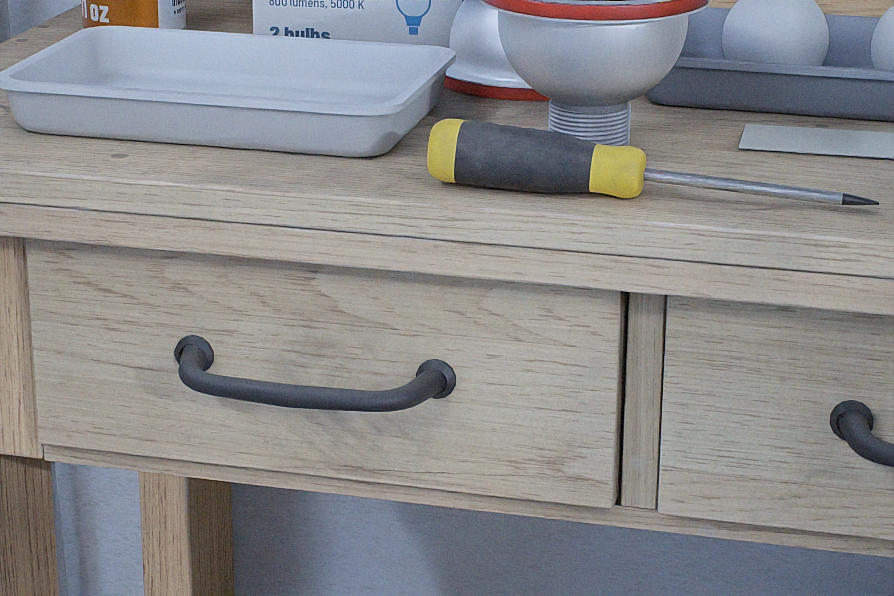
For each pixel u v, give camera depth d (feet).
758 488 3.374
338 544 5.169
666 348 3.335
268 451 3.573
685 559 4.951
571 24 3.322
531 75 3.414
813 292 3.144
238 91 3.841
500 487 3.487
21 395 3.695
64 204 3.401
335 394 3.348
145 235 3.387
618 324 3.342
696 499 3.407
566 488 3.458
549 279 3.241
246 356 3.523
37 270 3.567
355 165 3.440
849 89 3.697
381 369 3.469
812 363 3.282
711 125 3.692
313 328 3.475
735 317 3.289
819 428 3.315
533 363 3.399
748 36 3.782
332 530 5.160
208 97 3.463
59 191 3.395
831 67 3.688
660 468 3.406
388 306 3.428
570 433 3.424
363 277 3.422
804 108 3.735
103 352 3.588
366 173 3.397
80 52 3.869
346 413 3.512
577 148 3.250
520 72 3.441
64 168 3.412
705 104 3.781
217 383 3.396
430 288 3.400
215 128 3.501
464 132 3.272
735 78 3.740
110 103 3.527
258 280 3.471
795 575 4.895
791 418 3.321
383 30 4.143
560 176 3.250
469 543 5.078
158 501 4.864
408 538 5.115
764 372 3.307
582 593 5.048
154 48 3.929
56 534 5.228
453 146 3.271
